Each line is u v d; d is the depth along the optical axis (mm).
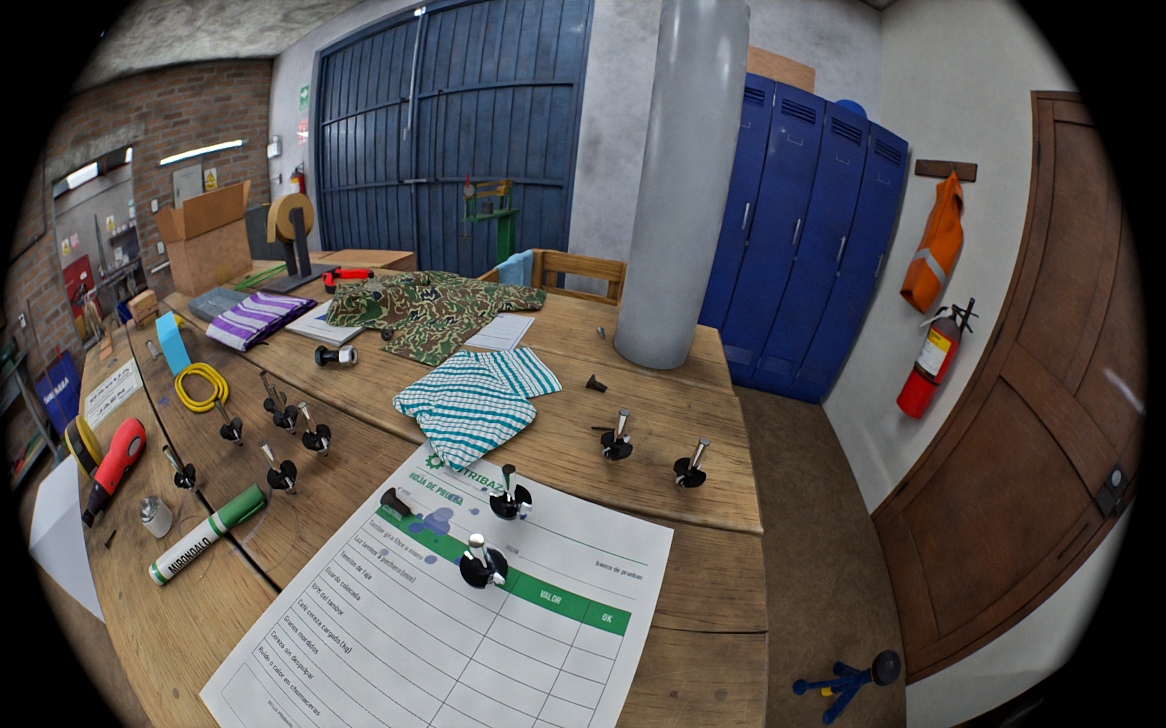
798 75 998
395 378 328
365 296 406
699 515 225
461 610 152
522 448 270
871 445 1255
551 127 1951
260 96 1791
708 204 290
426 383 299
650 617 158
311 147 2276
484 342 408
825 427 1675
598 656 137
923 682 299
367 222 2701
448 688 110
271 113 2046
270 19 878
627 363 401
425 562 173
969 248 633
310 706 72
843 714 395
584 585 175
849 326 1526
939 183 714
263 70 1598
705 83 221
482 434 254
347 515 188
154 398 204
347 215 2709
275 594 121
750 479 257
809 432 1629
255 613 103
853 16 738
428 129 2108
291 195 470
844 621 701
